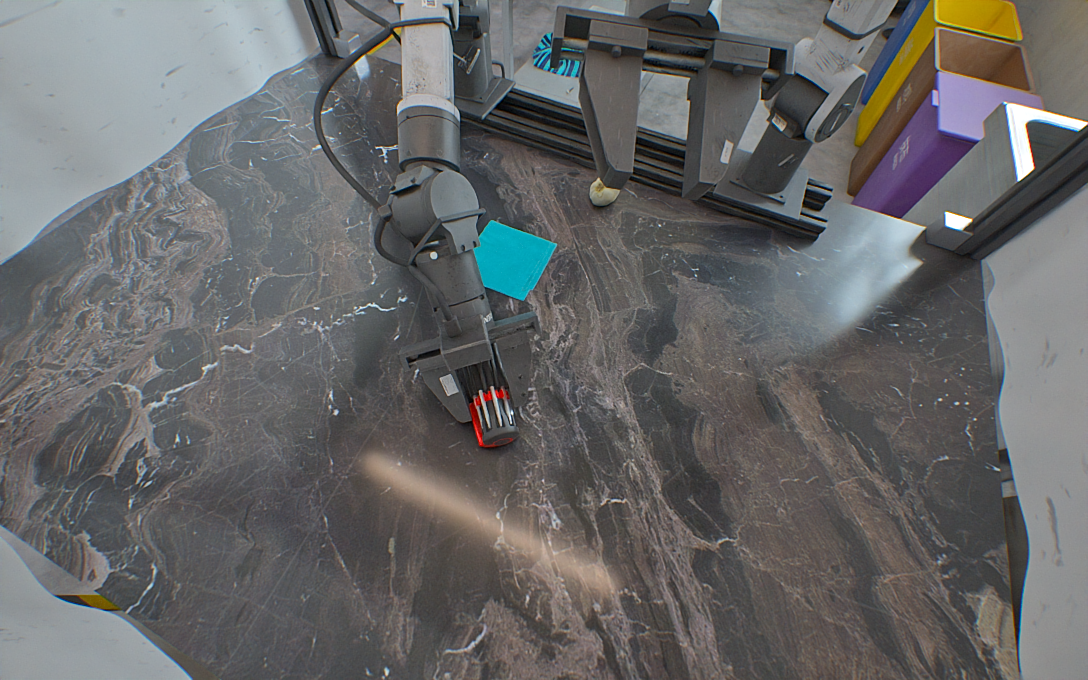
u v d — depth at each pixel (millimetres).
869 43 489
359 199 670
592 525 440
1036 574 423
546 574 416
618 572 419
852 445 495
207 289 572
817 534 444
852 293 611
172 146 715
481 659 380
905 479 477
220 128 747
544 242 628
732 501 457
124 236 614
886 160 1727
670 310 583
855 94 523
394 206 401
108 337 530
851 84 501
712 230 665
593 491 457
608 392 517
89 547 413
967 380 545
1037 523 446
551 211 673
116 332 534
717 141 255
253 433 475
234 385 504
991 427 513
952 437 504
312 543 422
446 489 453
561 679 375
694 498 458
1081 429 433
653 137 731
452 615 396
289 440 473
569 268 615
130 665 334
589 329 563
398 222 404
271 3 773
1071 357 472
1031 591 417
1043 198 567
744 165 685
